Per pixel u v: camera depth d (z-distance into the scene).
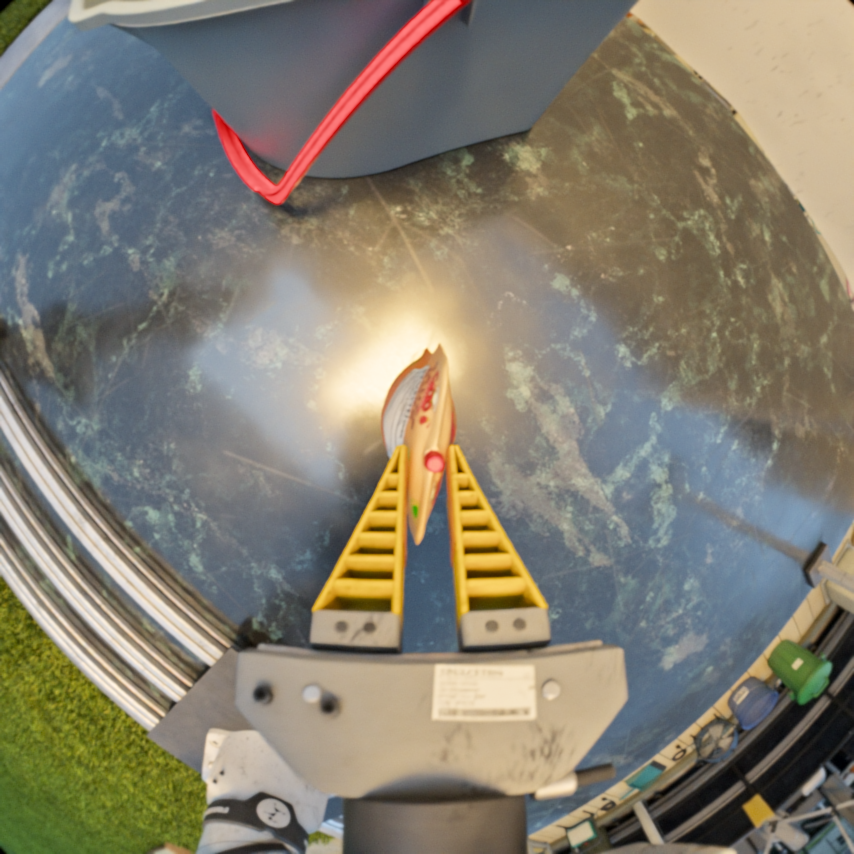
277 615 0.397
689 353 0.385
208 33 0.115
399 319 0.364
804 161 0.301
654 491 0.403
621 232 0.363
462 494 0.175
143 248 0.334
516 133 0.342
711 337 0.384
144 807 1.259
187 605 0.387
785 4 0.123
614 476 0.398
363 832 0.071
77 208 0.316
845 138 0.209
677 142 0.349
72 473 0.361
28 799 1.264
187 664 0.402
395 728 0.097
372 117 0.236
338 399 0.370
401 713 0.101
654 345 0.381
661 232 0.365
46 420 0.349
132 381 0.353
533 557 0.404
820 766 1.052
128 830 1.375
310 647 0.405
